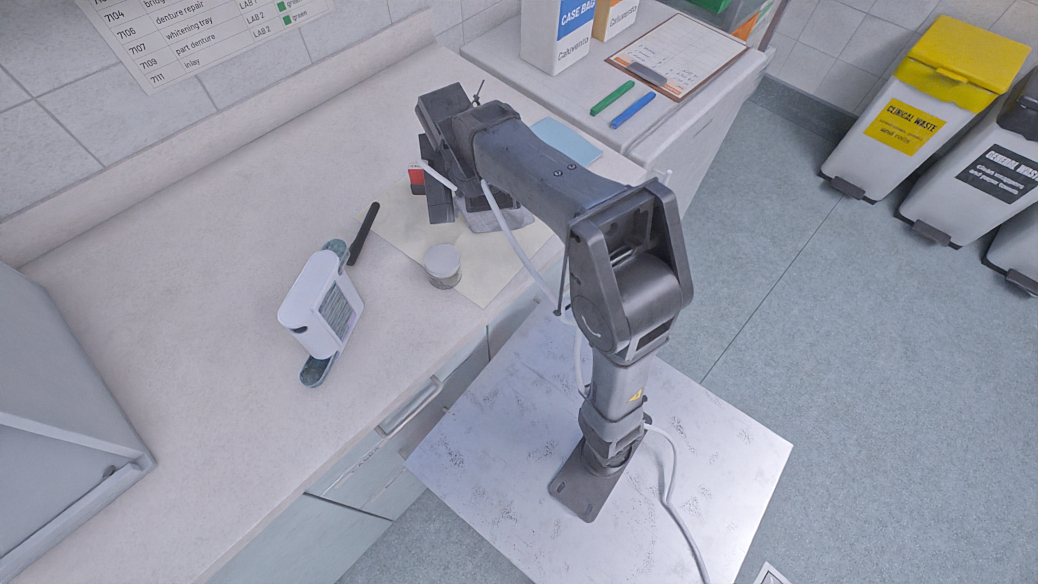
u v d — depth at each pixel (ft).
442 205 2.042
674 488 2.167
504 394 2.385
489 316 2.306
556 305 1.361
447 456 2.221
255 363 2.125
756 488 2.174
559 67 3.522
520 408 2.349
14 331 1.742
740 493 2.161
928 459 4.827
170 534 1.763
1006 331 5.629
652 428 2.088
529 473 2.189
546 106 3.436
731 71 3.640
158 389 2.053
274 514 1.856
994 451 4.883
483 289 2.351
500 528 2.067
